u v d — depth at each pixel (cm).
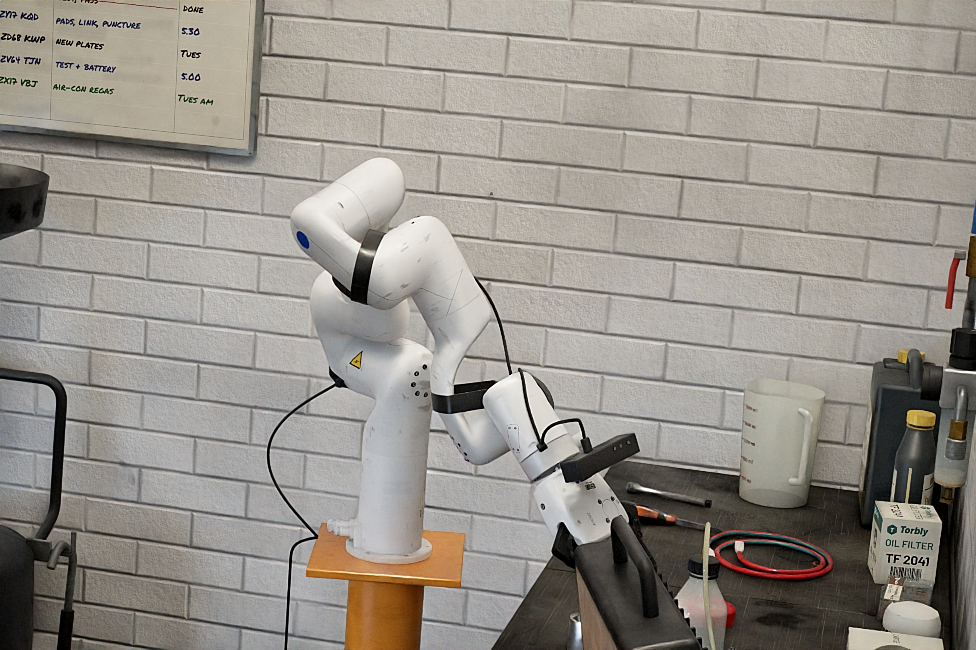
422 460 271.6
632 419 348.6
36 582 382.9
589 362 348.5
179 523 373.3
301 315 359.6
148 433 371.3
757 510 322.9
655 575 139.1
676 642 134.5
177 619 377.2
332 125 351.5
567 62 339.5
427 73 345.6
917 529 287.4
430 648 365.9
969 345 241.4
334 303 265.7
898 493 301.2
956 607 282.5
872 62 327.4
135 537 376.0
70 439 375.4
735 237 338.3
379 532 271.5
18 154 366.9
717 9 331.8
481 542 359.6
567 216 344.5
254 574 371.6
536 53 340.4
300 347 360.8
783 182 334.6
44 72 361.3
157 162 360.7
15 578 343.2
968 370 242.2
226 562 372.5
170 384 368.4
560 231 345.3
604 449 238.4
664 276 342.5
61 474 368.7
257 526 369.6
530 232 346.6
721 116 335.0
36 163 366.4
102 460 374.6
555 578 281.0
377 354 268.9
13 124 364.7
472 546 360.2
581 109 340.4
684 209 339.5
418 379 266.6
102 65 358.4
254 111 352.8
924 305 332.9
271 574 370.8
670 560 293.2
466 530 359.9
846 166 331.6
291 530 368.1
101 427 373.4
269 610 372.3
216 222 360.2
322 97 351.0
